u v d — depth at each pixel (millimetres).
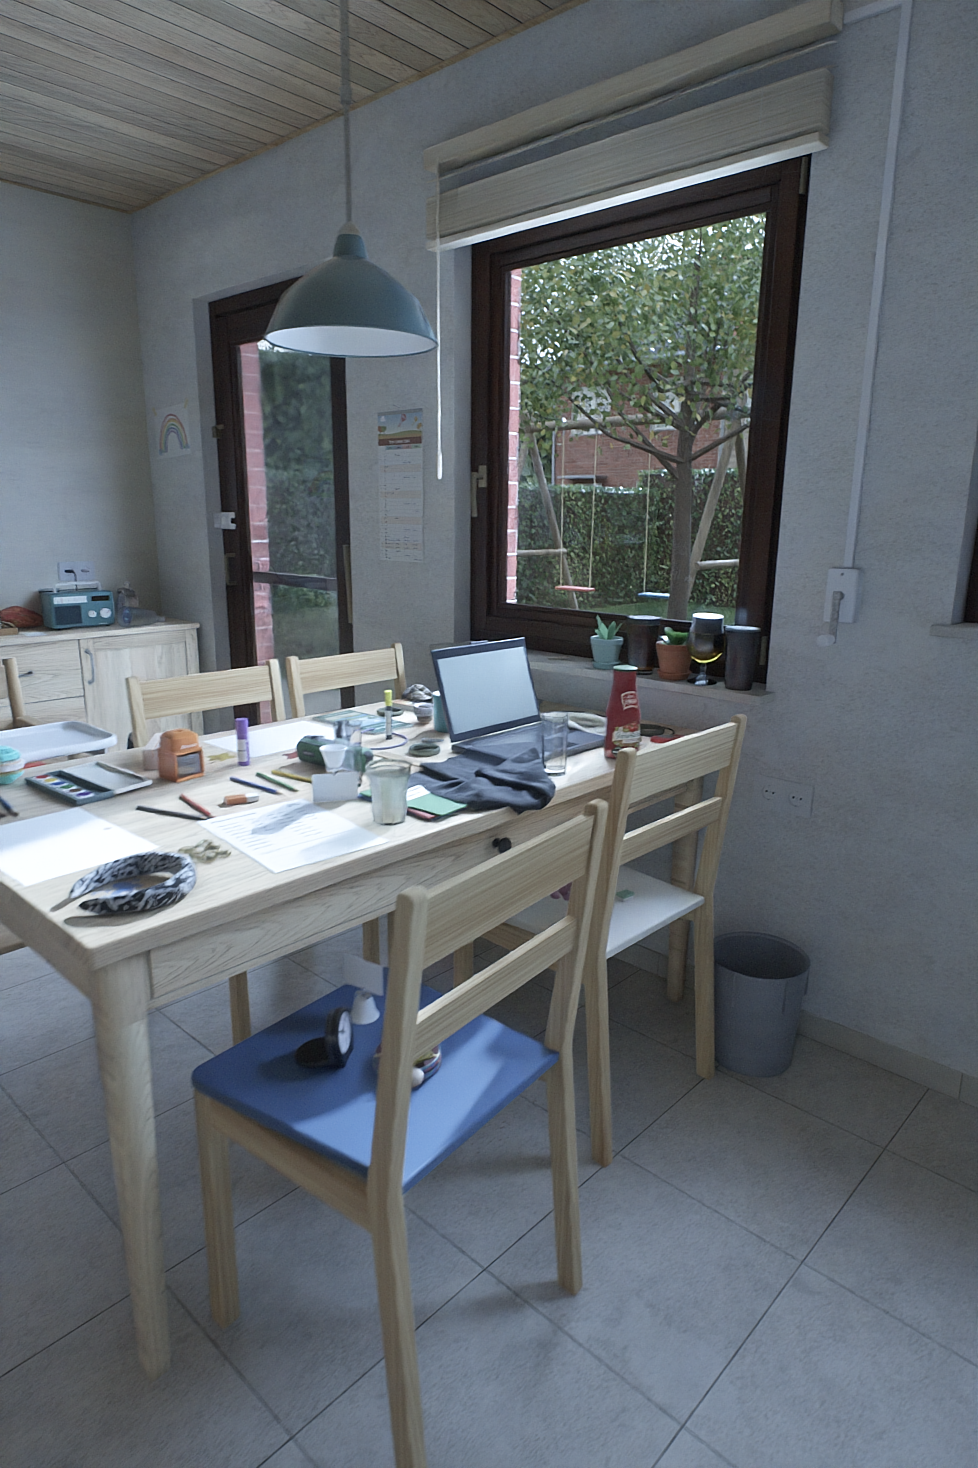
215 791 1744
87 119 2903
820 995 2214
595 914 1698
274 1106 1275
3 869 1355
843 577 1960
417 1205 1693
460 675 2098
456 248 2628
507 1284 1522
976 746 1870
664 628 2422
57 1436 1264
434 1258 1573
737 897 2330
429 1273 1542
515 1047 1423
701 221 2162
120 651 3712
